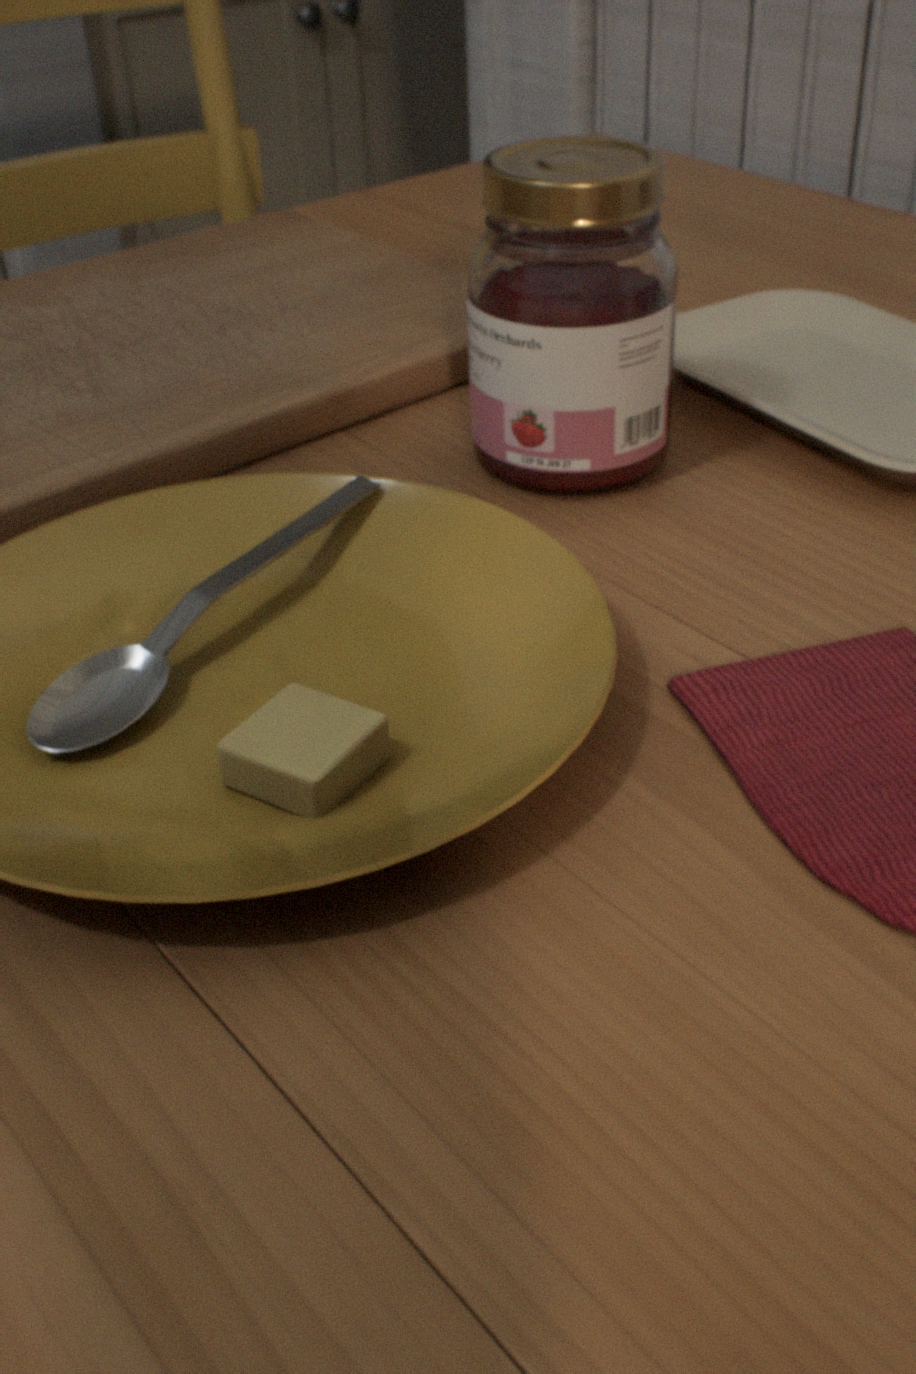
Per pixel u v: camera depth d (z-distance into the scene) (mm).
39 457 494
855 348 580
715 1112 280
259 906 332
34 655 410
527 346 463
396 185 819
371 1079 289
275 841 335
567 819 354
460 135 2207
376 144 2118
